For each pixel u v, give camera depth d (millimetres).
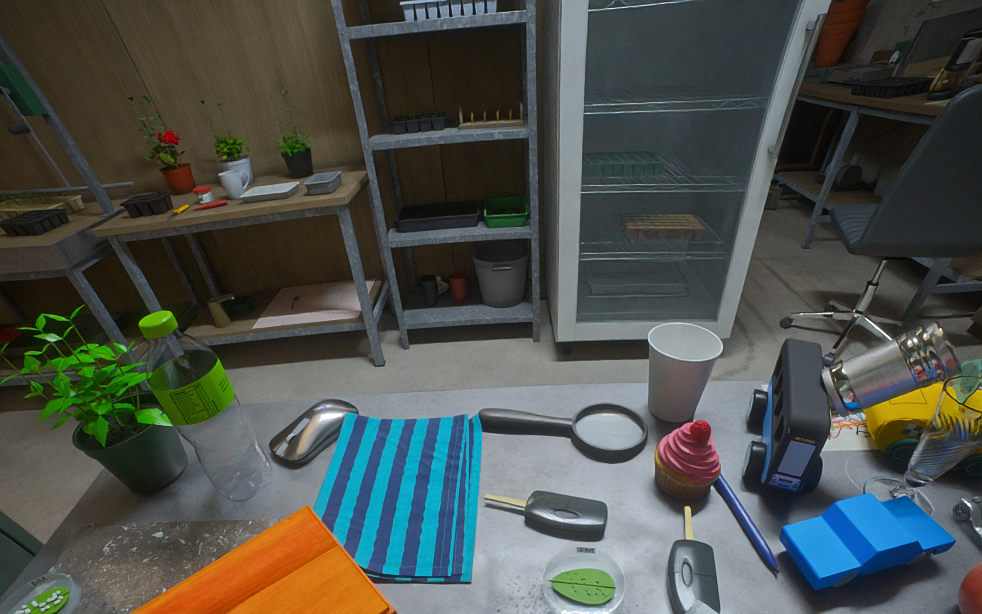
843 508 379
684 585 384
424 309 2426
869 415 483
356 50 1861
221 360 2538
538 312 2274
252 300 2391
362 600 310
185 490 525
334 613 305
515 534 451
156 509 507
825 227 3419
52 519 1785
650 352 508
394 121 1825
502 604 402
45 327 2520
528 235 2013
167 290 2641
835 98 2680
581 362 2243
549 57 1635
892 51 3111
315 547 343
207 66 1902
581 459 513
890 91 2360
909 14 3035
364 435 555
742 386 584
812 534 384
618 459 509
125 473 494
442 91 1966
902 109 2251
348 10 1774
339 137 2099
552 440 536
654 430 537
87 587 437
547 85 1763
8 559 495
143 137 2086
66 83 1959
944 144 1479
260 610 309
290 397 2223
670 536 436
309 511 367
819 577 357
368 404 607
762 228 3439
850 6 3191
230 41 1845
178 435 542
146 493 526
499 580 419
